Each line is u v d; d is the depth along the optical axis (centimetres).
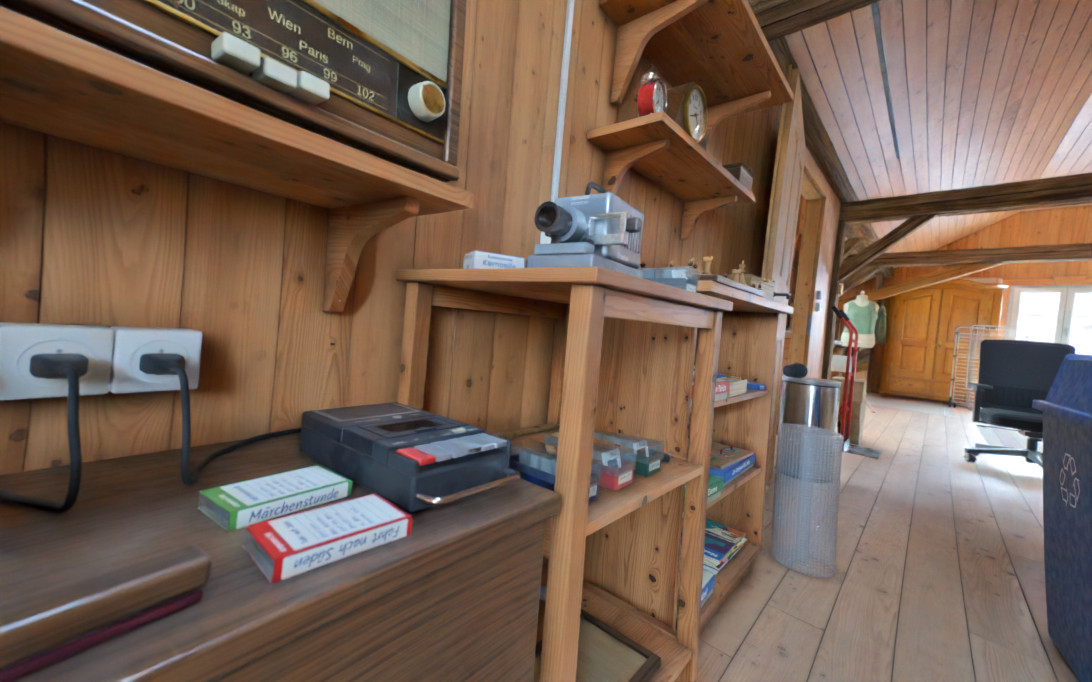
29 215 52.3
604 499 70.1
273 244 68.9
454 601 44.5
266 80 44.8
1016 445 472.3
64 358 49.0
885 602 158.0
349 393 79.3
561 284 62.3
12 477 51.3
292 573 34.9
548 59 112.2
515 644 52.0
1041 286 770.2
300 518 40.5
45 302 53.4
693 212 175.0
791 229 268.3
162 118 43.3
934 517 243.6
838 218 433.5
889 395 862.7
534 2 107.2
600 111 130.6
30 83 39.9
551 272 59.9
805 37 244.2
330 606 33.7
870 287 895.1
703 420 93.1
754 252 252.6
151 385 56.5
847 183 425.4
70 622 27.2
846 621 144.5
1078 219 752.4
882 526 222.8
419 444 50.9
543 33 110.2
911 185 499.9
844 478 294.4
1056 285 761.6
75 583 29.0
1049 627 150.0
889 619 148.8
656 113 112.7
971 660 135.9
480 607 47.2
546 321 119.0
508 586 50.3
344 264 70.8
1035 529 245.4
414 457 46.4
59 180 53.6
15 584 33.9
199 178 62.1
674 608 107.0
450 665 44.8
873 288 892.2
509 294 97.7
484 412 104.2
